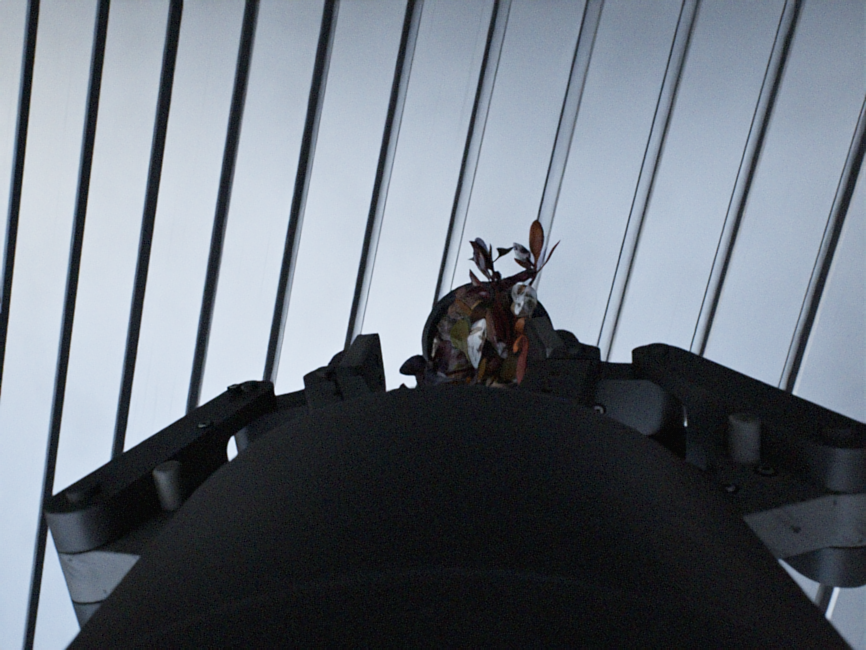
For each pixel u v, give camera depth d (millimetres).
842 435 88
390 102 378
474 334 176
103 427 440
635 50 349
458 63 367
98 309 431
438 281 385
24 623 472
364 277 405
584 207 363
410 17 378
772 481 92
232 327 413
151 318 424
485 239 376
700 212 352
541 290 373
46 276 435
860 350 344
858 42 328
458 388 56
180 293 418
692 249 355
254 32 401
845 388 348
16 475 459
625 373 138
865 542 89
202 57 396
